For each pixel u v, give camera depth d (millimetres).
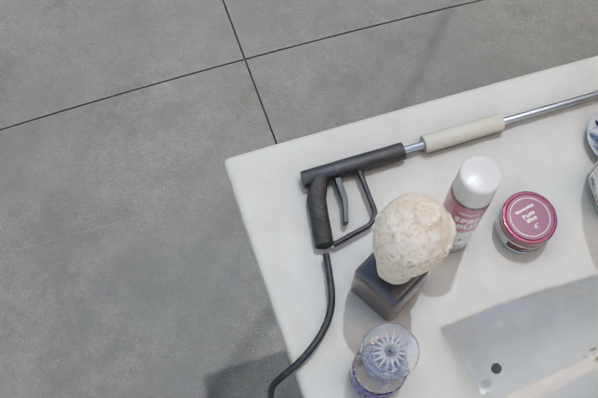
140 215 2108
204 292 2019
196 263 2053
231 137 2219
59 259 2047
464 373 1201
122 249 2064
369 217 1314
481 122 1362
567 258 1289
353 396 1183
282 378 1200
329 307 1222
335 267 1274
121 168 2169
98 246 2066
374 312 1242
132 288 2018
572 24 2434
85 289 2013
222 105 2265
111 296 2007
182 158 2187
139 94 2276
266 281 1264
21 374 1908
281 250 1284
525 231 1253
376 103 2280
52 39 2361
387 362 1027
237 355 1949
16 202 2116
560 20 2440
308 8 2428
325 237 1262
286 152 1363
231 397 1902
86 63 2322
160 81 2297
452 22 2419
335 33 2387
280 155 1361
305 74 2318
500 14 2441
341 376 1196
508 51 2377
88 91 2278
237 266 2052
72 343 1949
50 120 2233
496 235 1304
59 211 2108
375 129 1388
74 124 2228
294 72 2320
